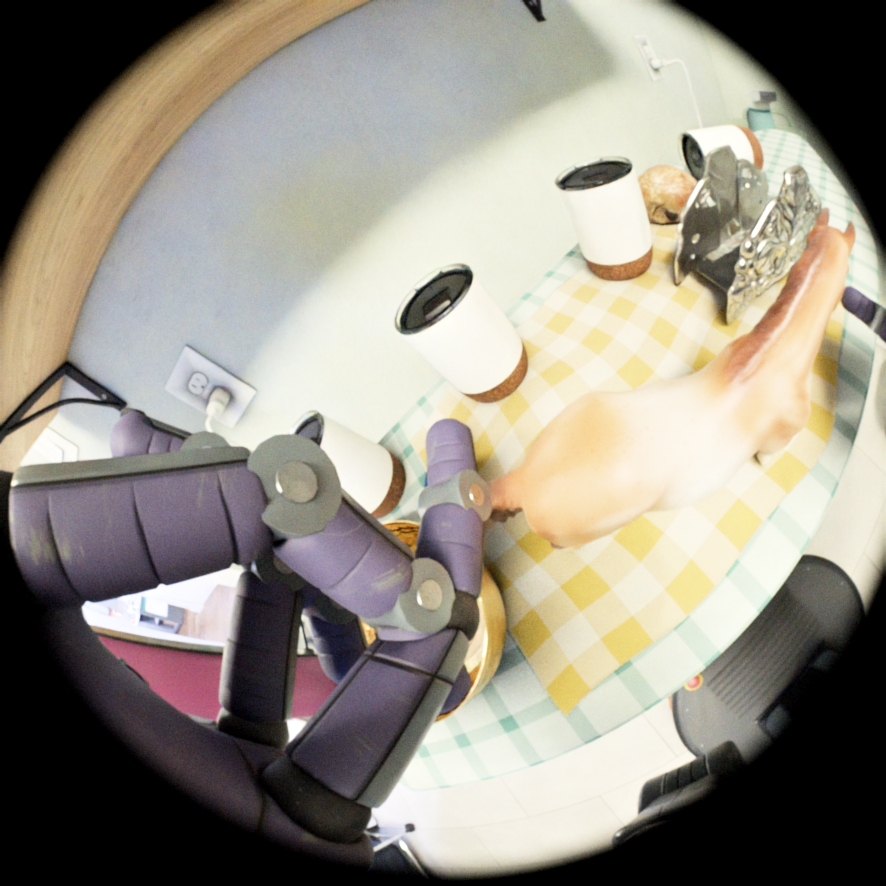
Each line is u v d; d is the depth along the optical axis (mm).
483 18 162
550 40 200
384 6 123
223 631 2009
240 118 166
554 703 122
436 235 360
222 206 220
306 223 281
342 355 399
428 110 248
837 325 87
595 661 125
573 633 145
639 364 208
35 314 80
